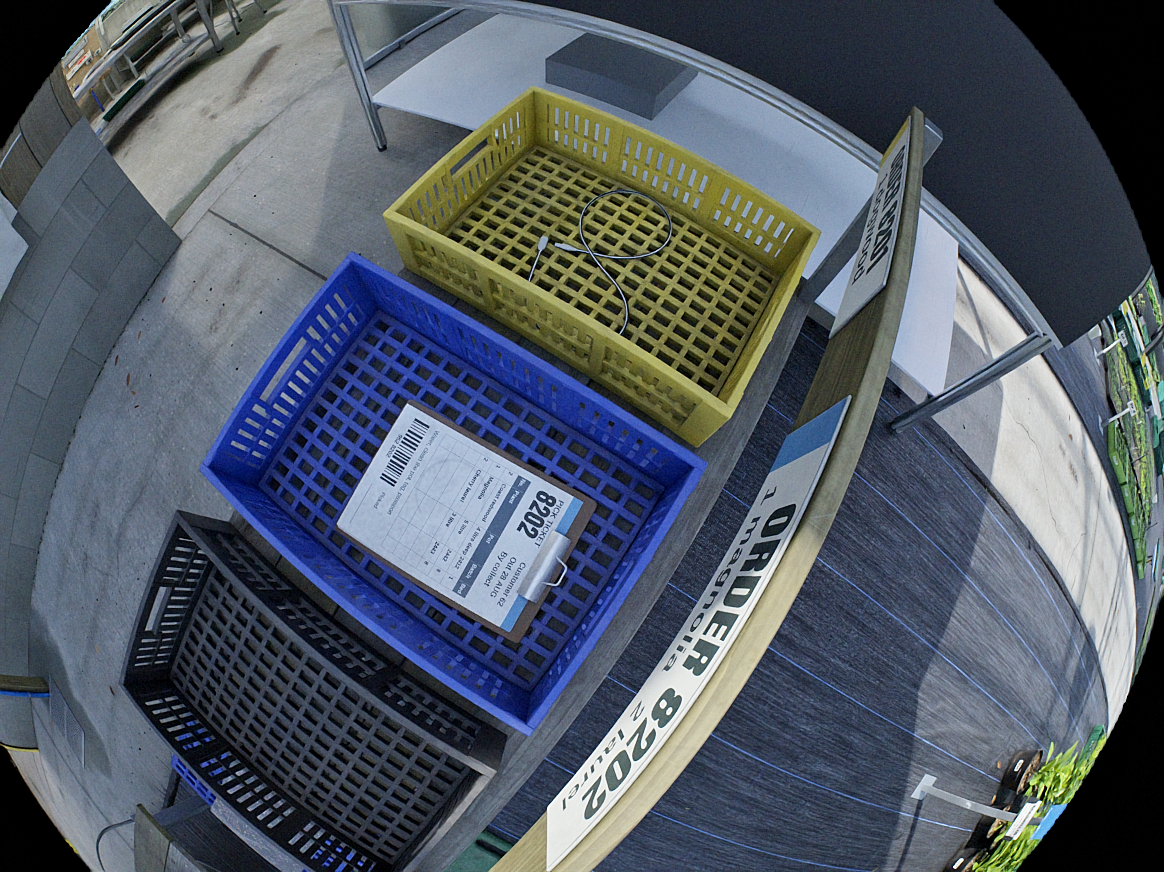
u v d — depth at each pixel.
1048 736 0.888
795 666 1.090
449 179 0.754
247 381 1.252
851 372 0.310
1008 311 1.353
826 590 1.133
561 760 1.044
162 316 1.312
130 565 1.121
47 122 0.336
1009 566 1.124
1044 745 0.878
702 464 0.604
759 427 1.226
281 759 0.641
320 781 0.650
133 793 0.894
